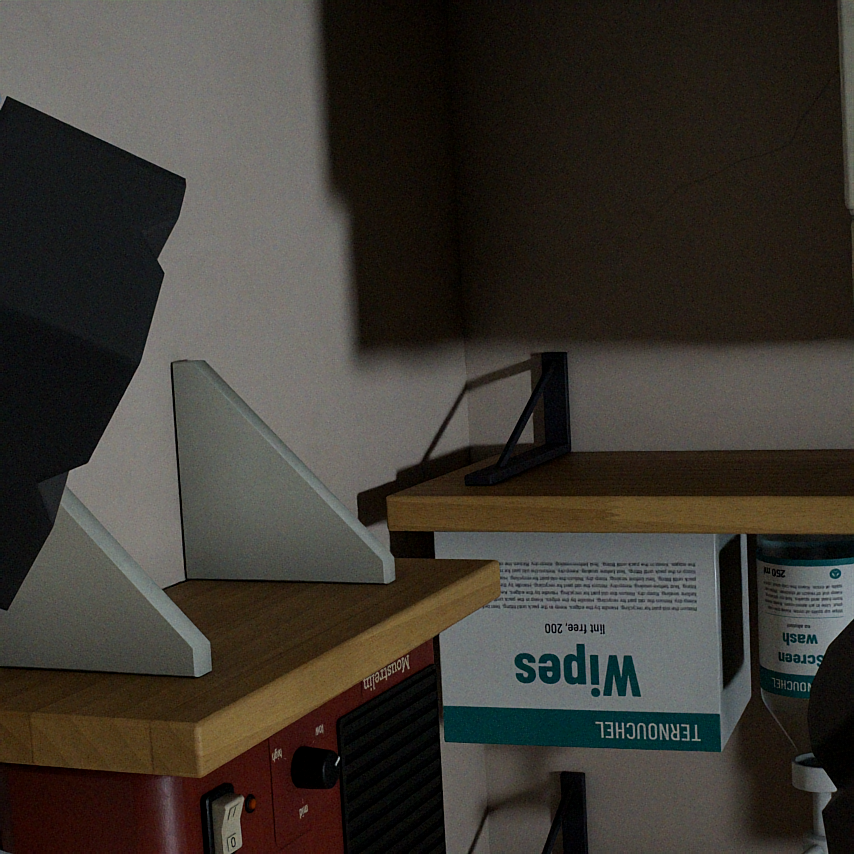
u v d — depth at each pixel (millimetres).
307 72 922
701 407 1088
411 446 1052
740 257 1069
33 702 573
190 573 789
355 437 974
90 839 585
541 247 1115
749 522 882
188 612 715
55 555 613
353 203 976
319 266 933
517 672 978
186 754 539
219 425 776
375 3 1009
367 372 991
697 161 1072
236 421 772
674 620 946
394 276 1031
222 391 775
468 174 1127
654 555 946
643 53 1077
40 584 616
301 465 771
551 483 970
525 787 1158
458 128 1126
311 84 926
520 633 975
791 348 1063
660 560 945
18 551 80
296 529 767
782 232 1058
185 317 796
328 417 941
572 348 1114
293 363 901
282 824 647
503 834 1168
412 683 758
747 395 1076
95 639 610
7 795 599
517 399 1131
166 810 578
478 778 1154
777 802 1097
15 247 73
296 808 657
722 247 1072
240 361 846
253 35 863
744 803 1105
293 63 906
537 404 1127
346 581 761
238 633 669
